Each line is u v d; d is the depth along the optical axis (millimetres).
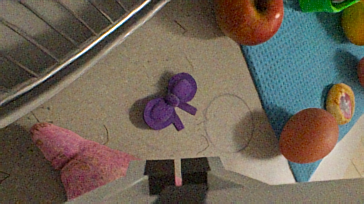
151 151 245
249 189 75
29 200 195
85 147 189
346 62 446
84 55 207
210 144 283
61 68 189
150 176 99
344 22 412
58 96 203
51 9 199
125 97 230
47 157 186
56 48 200
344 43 441
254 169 323
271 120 336
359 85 473
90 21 212
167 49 253
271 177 342
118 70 227
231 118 300
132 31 213
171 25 255
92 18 212
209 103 282
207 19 280
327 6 333
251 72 317
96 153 190
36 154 196
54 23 200
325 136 315
